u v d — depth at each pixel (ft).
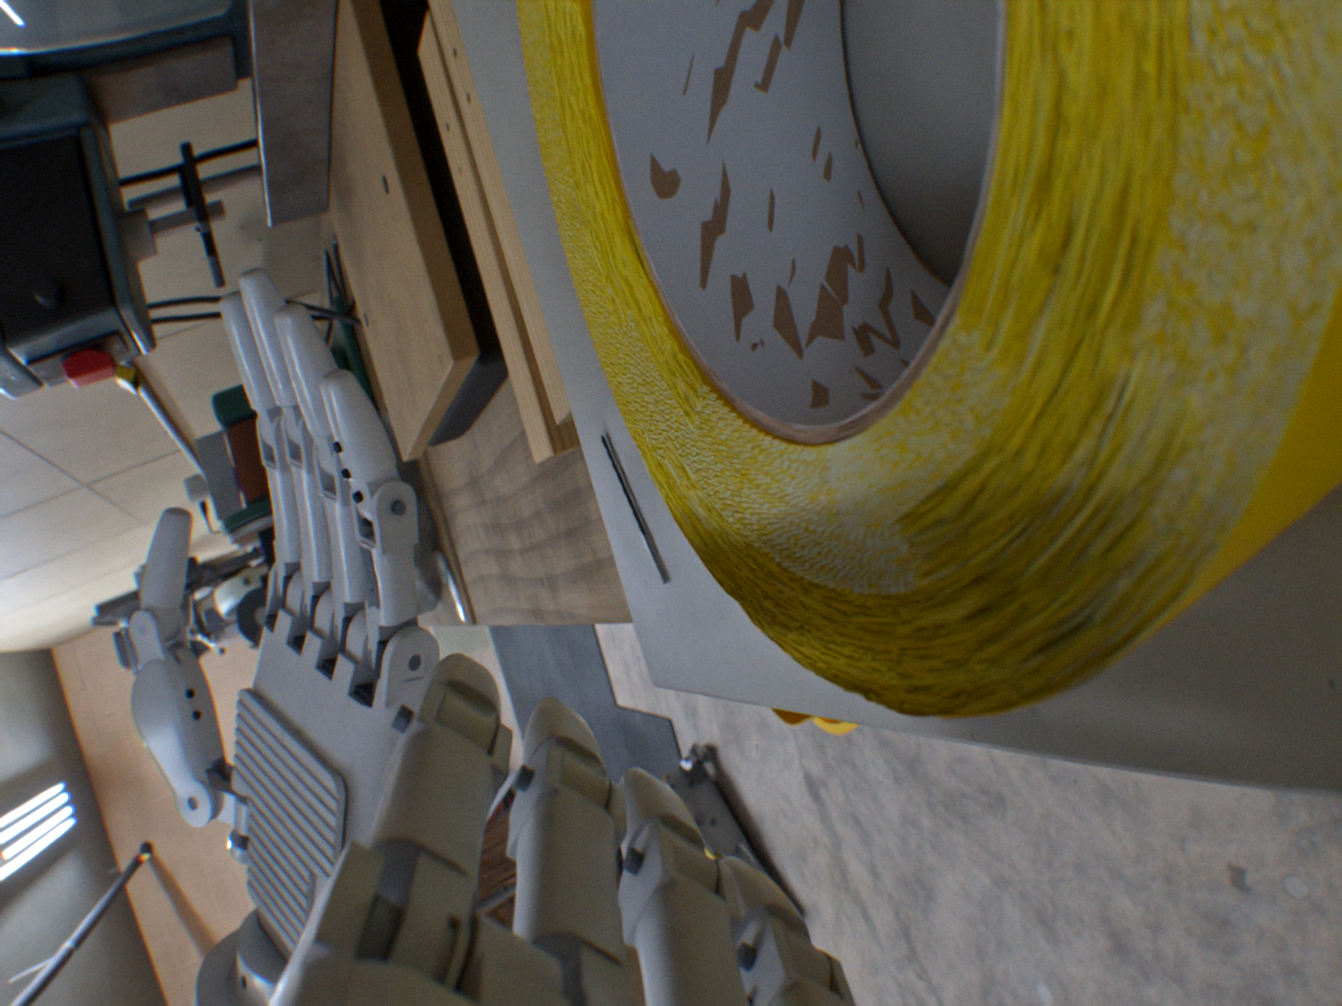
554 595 2.234
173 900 19.280
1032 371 0.236
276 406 0.845
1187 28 0.171
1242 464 0.187
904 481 0.296
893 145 0.477
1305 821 3.256
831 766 6.703
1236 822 3.573
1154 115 0.185
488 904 8.166
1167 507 0.210
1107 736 0.453
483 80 1.049
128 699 19.320
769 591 0.402
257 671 0.896
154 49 1.881
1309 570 0.331
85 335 1.787
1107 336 0.211
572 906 0.328
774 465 0.368
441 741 0.369
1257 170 0.166
